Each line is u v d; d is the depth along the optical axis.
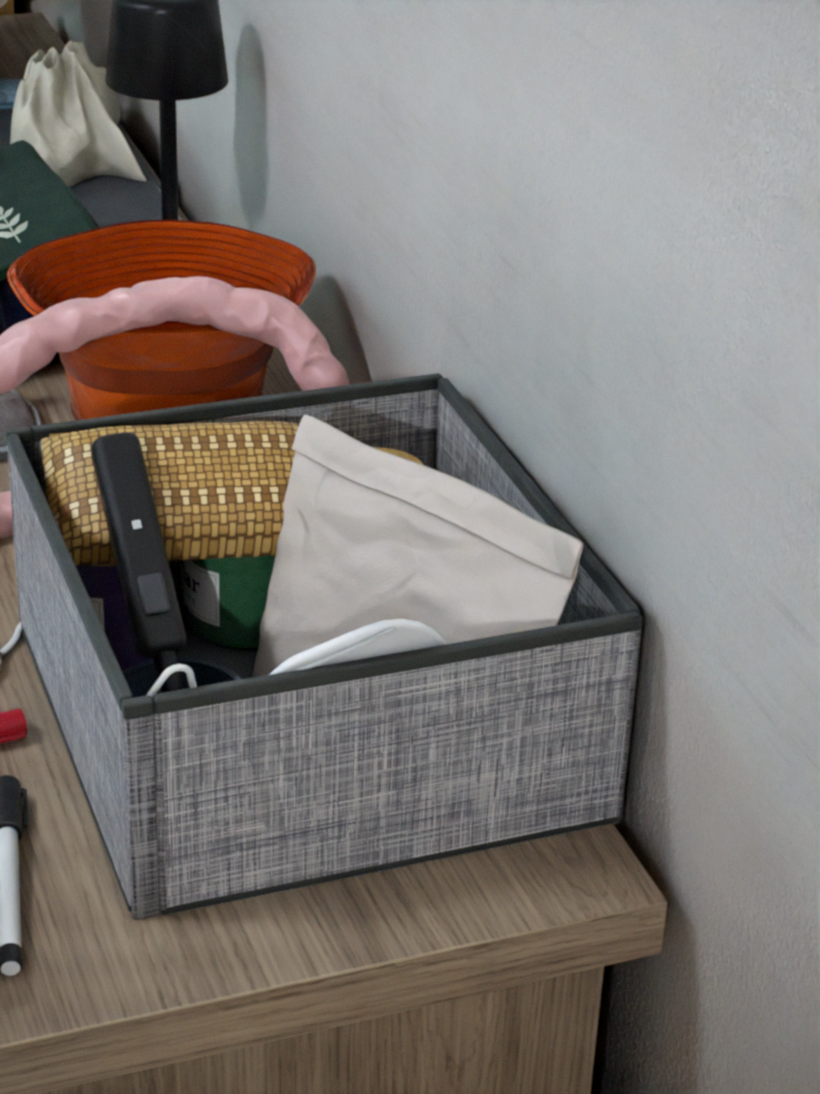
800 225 0.903
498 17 1.176
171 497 1.189
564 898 1.095
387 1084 1.120
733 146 0.948
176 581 1.315
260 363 1.485
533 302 1.189
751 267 0.949
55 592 1.147
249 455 1.213
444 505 1.131
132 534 1.161
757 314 0.950
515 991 1.118
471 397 1.303
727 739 1.041
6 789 1.130
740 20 0.925
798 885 0.993
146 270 1.542
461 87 1.243
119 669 1.026
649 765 1.134
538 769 1.111
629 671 1.099
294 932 1.066
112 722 1.042
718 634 1.034
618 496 1.120
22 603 1.270
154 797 1.034
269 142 1.632
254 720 1.033
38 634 1.231
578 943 1.089
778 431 0.948
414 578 1.149
